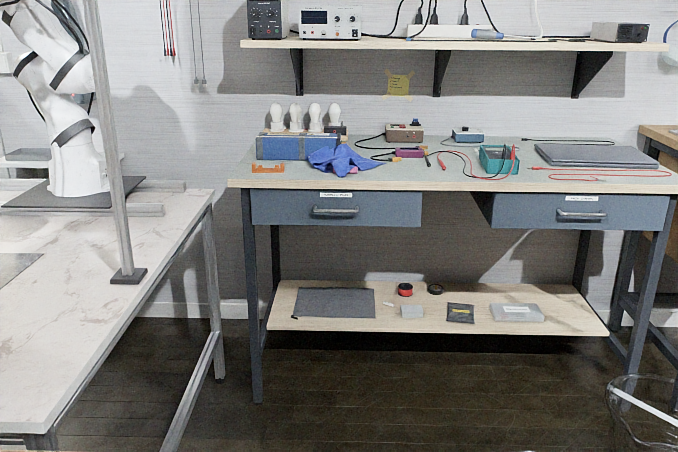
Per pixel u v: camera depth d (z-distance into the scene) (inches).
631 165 67.61
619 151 72.15
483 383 80.27
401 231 90.13
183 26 79.87
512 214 64.18
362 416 73.69
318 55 80.82
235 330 92.80
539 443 69.36
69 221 60.27
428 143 79.38
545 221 64.38
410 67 81.09
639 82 81.04
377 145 78.06
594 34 75.12
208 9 78.98
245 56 81.12
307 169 66.57
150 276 48.48
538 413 74.45
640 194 62.97
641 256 90.63
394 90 82.24
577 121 83.24
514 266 91.81
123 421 72.51
